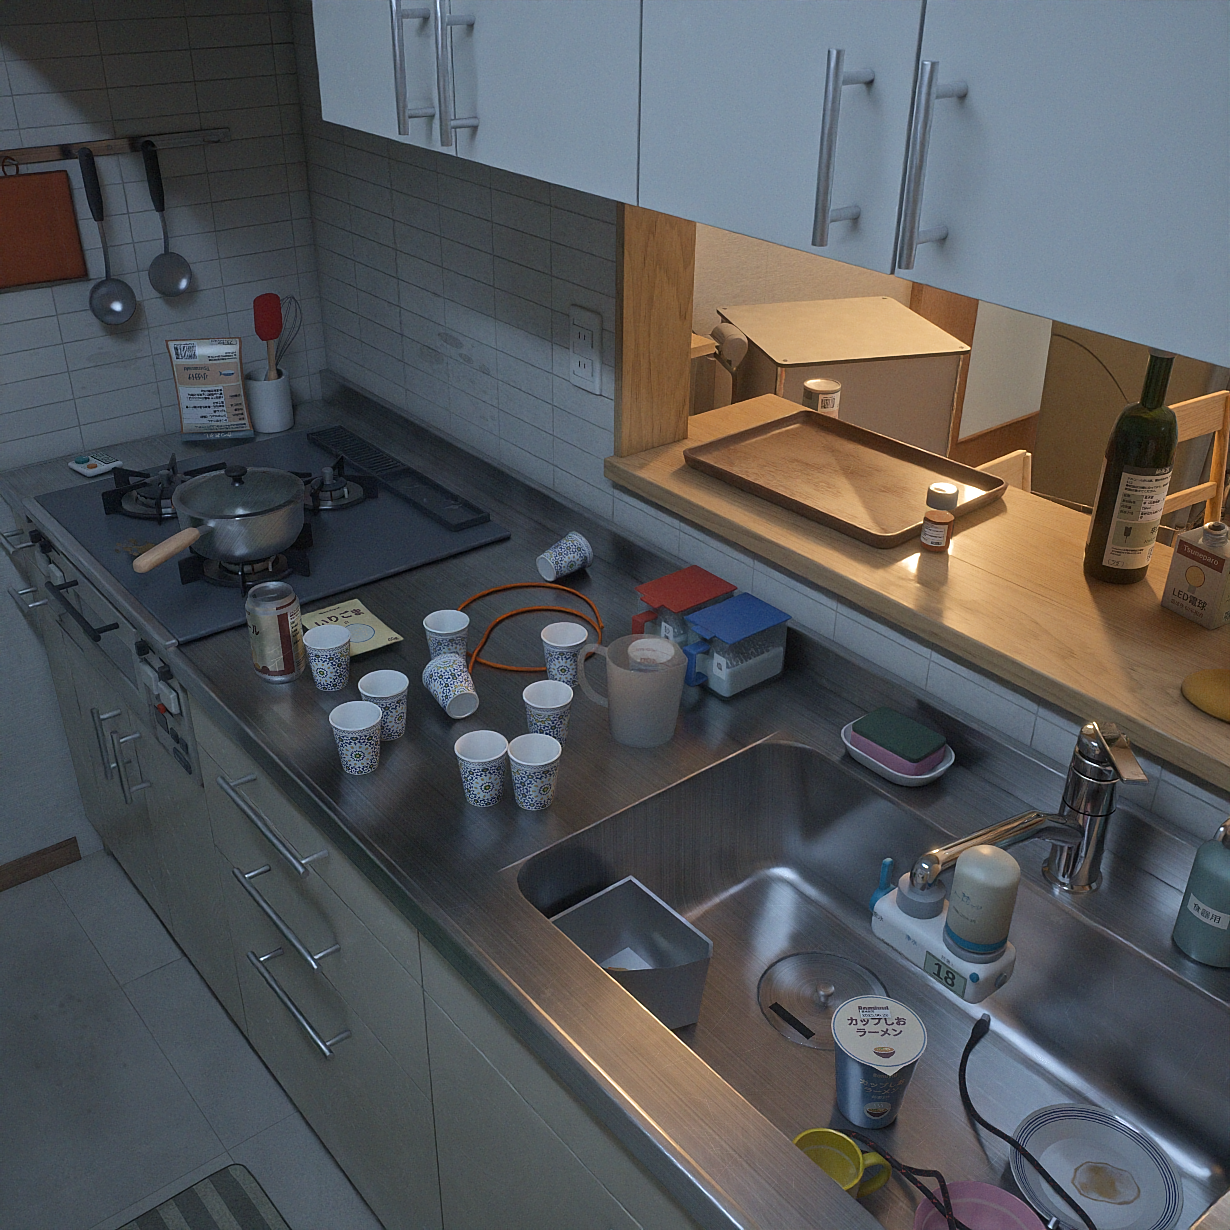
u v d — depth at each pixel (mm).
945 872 1141
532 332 1984
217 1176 2006
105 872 2621
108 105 2132
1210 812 1312
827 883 1599
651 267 1791
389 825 1423
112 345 2290
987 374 4008
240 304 2411
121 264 2245
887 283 3580
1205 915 1229
